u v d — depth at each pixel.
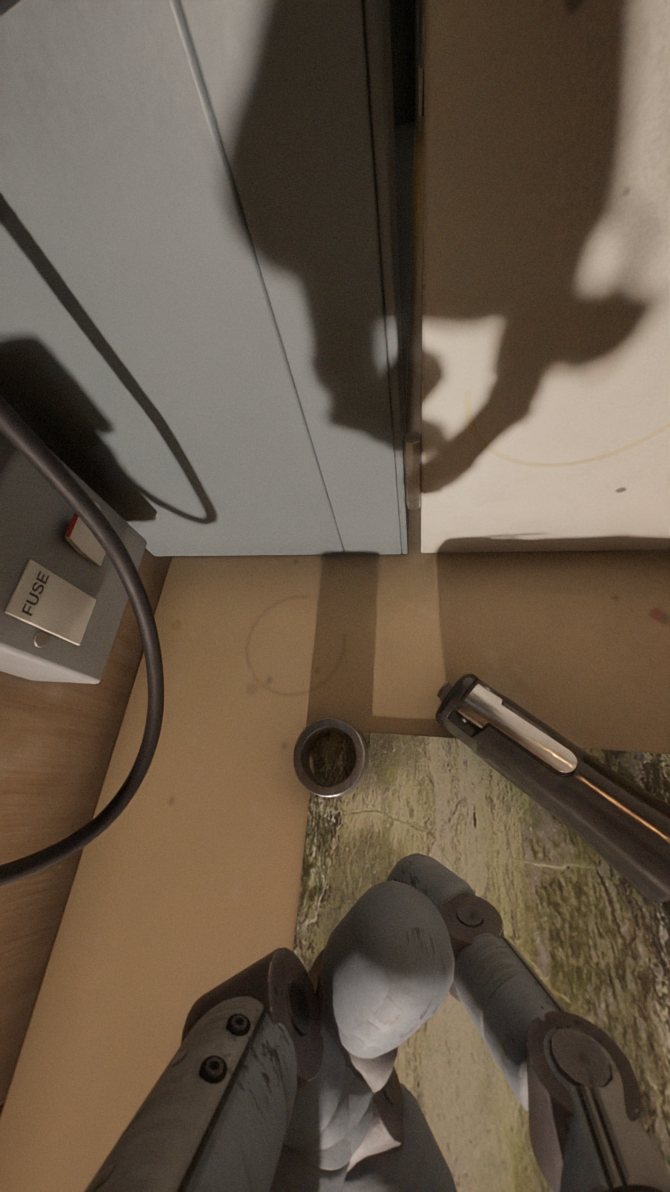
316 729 0.221
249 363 0.163
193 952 0.205
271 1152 0.054
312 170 0.111
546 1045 0.079
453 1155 0.162
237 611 0.285
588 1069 0.074
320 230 0.122
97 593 0.210
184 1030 0.072
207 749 0.247
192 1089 0.053
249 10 0.089
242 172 0.113
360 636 0.262
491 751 0.196
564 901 0.189
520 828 0.203
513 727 0.191
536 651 0.240
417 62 0.490
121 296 0.145
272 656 0.266
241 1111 0.053
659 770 0.204
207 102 0.102
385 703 0.241
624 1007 0.172
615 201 0.111
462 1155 0.162
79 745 0.253
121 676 0.288
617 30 0.087
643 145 0.101
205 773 0.242
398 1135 0.080
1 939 0.208
